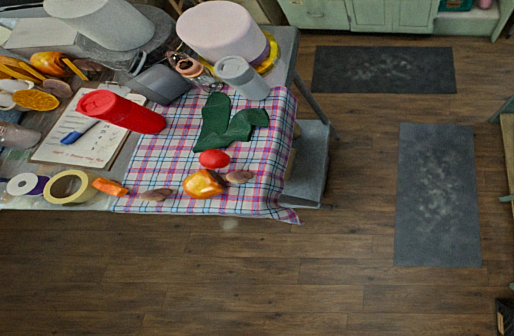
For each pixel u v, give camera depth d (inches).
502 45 73.45
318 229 54.53
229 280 50.73
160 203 21.18
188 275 50.86
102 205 21.07
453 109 65.65
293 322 48.51
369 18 64.30
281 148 24.59
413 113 64.95
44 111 23.91
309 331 48.07
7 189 20.36
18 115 23.50
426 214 56.03
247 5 63.93
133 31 21.99
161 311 48.61
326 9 61.72
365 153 60.84
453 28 71.61
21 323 47.41
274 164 23.44
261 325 48.22
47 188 20.51
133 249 52.27
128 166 22.23
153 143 23.03
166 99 23.15
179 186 21.74
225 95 24.61
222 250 52.62
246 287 50.37
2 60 23.44
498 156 61.40
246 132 23.03
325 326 48.41
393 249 53.50
